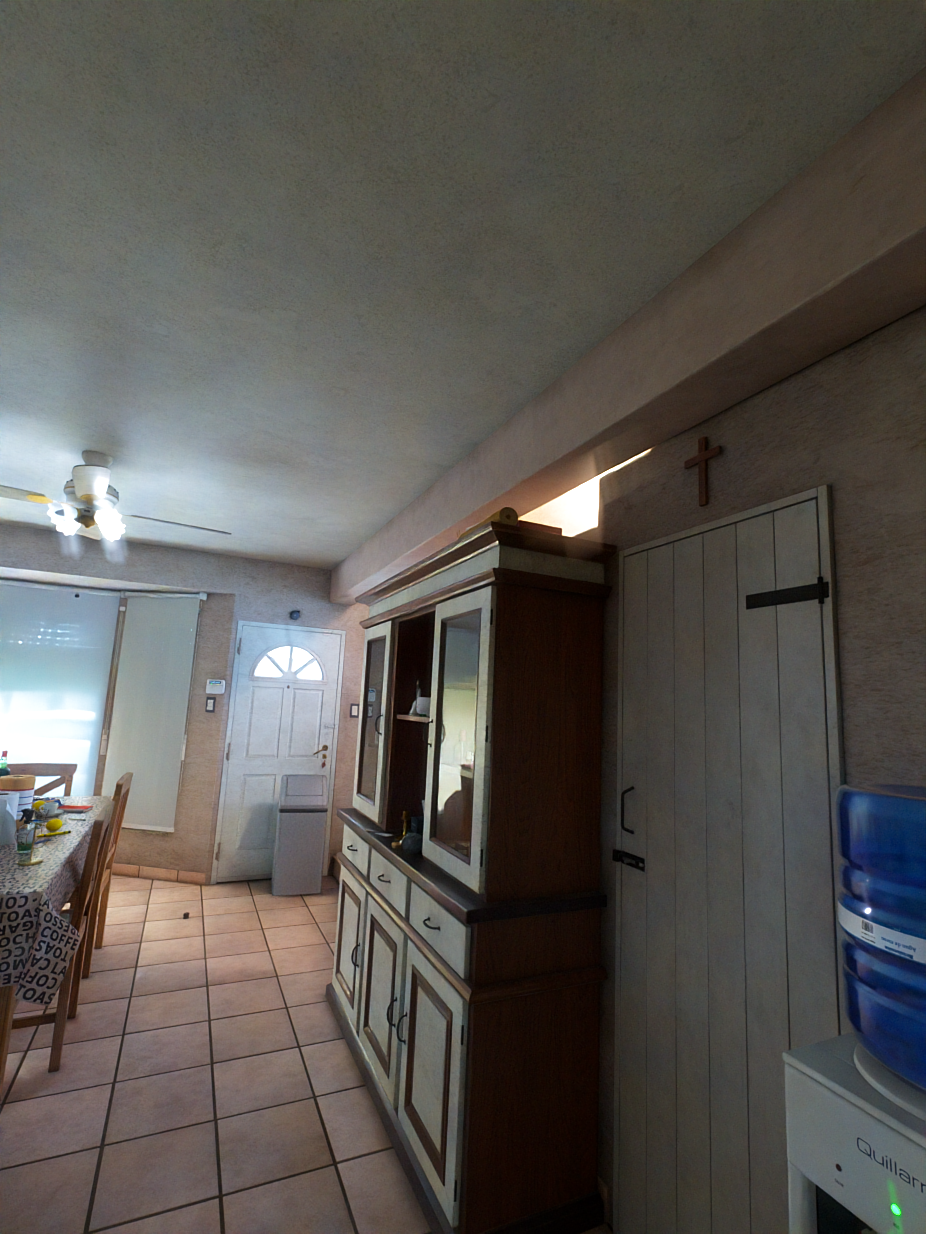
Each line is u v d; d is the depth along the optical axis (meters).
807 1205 0.839
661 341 1.532
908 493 1.160
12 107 1.146
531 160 1.204
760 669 1.407
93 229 1.442
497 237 1.406
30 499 2.706
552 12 0.947
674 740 1.631
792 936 1.267
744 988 1.357
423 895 1.952
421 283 1.573
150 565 4.533
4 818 2.461
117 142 1.209
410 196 1.304
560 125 1.129
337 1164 1.840
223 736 4.616
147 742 4.666
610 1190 1.686
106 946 3.312
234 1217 1.636
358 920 2.557
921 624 1.115
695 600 1.614
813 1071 0.847
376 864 2.427
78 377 2.137
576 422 1.857
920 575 1.125
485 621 1.816
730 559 1.521
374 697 3.062
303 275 1.565
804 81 1.031
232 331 1.822
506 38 0.987
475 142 1.172
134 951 3.262
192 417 2.406
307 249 1.473
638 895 1.691
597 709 1.911
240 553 4.697
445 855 1.901
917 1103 0.767
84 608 4.776
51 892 2.017
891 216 1.022
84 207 1.377
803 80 1.029
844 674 1.237
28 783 2.768
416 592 2.474
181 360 1.995
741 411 1.554
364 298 1.643
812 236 1.160
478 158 1.205
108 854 3.137
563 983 1.698
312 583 5.048
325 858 4.835
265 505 3.478
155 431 2.553
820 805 1.241
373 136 1.169
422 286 1.584
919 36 0.955
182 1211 1.647
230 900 4.138
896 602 1.159
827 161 1.147
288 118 1.141
